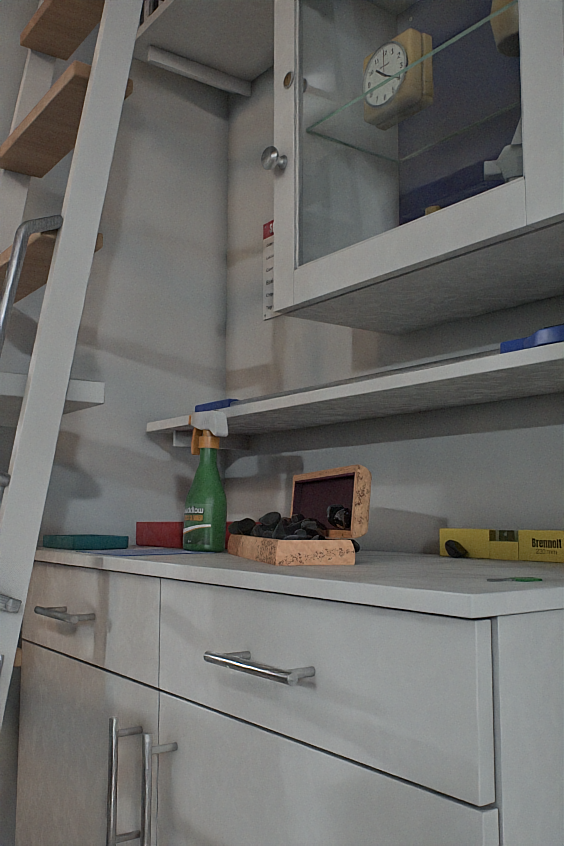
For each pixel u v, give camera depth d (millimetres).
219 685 913
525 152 843
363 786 715
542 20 836
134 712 1076
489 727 625
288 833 796
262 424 1476
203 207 1774
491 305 1147
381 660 707
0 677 998
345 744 738
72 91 1190
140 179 1690
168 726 1001
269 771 828
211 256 1776
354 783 725
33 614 1404
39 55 1519
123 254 1653
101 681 1165
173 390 1694
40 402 1055
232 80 1731
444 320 1236
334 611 761
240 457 1705
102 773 1143
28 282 1317
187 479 1696
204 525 1261
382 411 1287
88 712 1194
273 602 840
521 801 632
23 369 1514
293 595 816
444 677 648
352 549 975
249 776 855
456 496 1220
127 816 1074
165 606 1026
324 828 754
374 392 1088
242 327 1730
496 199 870
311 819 770
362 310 1177
